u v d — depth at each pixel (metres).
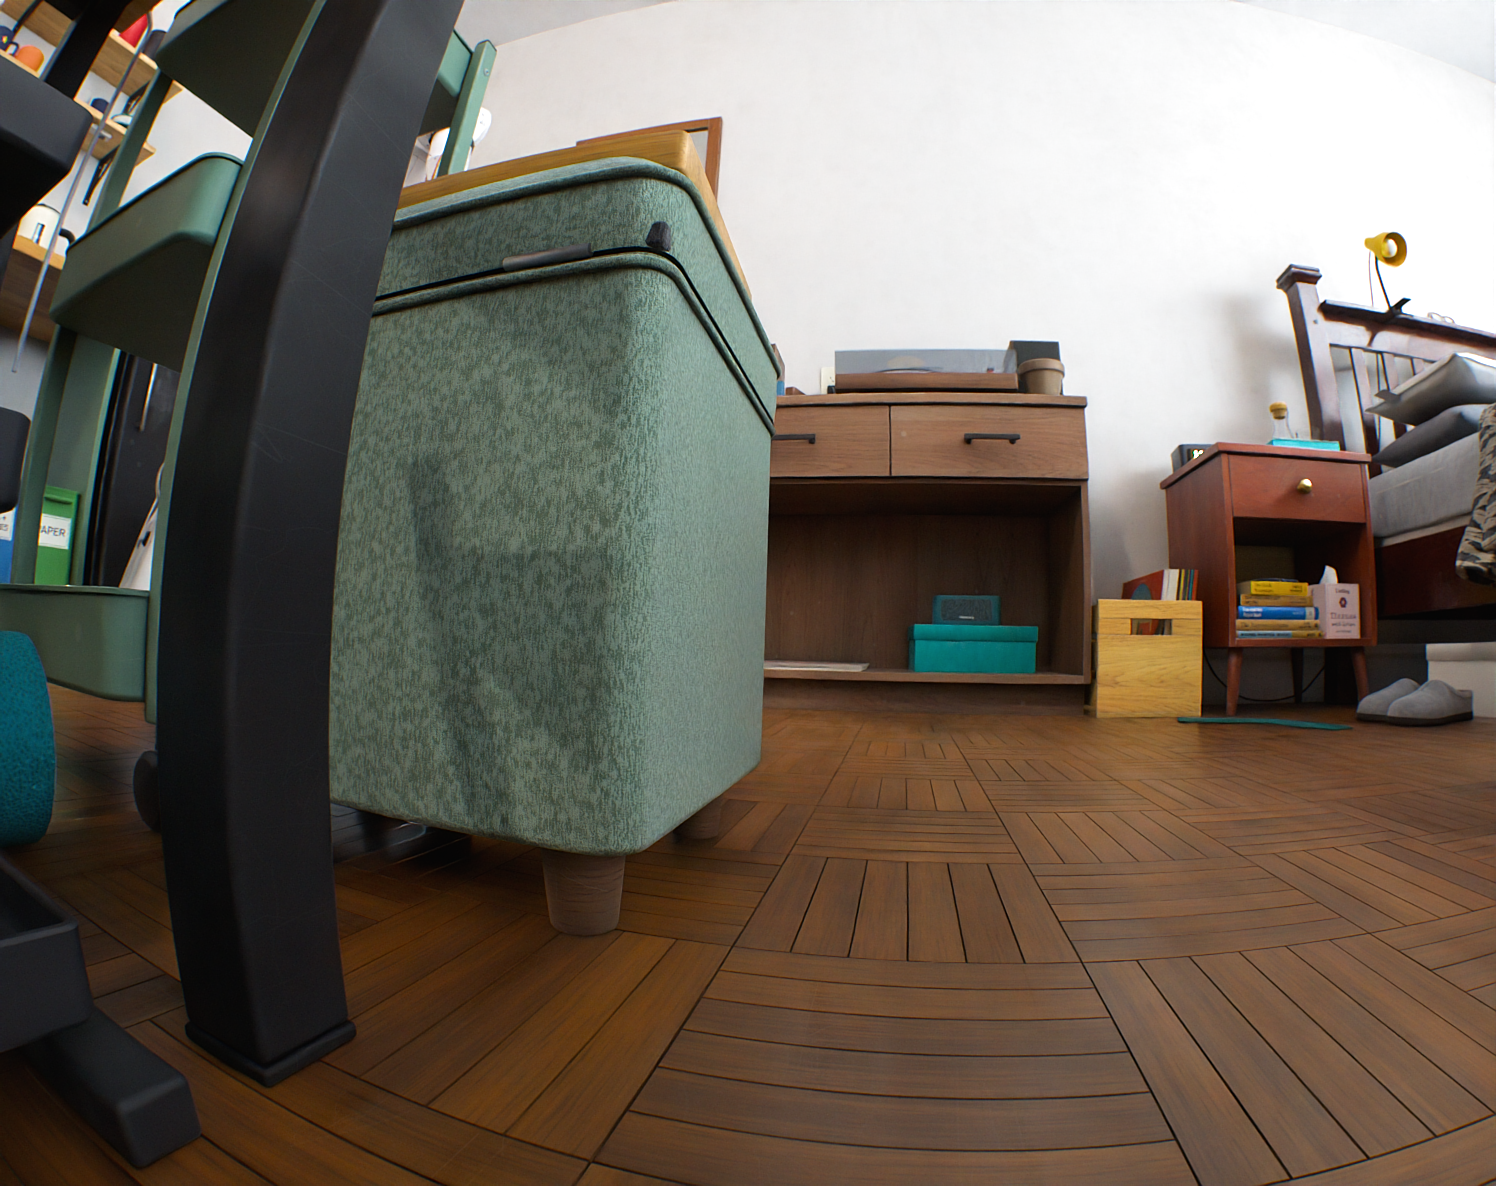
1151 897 0.320
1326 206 1.675
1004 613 1.807
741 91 2.145
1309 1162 0.103
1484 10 1.143
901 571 1.874
